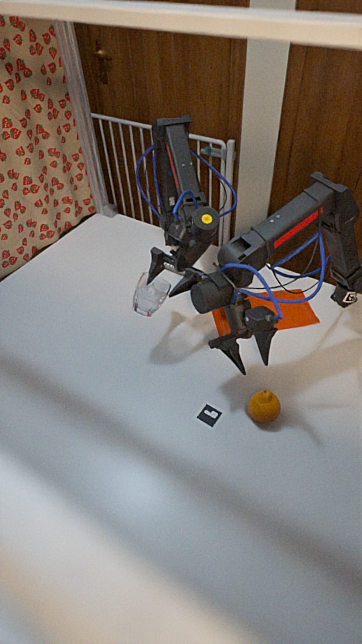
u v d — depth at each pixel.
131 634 0.067
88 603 0.071
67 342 1.055
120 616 0.069
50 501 0.083
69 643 0.074
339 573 0.673
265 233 0.756
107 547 0.077
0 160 1.102
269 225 0.763
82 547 0.077
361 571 0.673
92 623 0.069
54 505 0.082
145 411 0.902
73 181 1.377
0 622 0.076
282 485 0.777
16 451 0.846
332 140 1.693
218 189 2.299
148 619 0.069
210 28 0.370
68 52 1.105
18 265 1.281
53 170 1.282
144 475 0.801
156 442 0.849
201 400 0.917
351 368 0.964
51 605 0.072
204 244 0.954
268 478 0.787
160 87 2.081
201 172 2.287
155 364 0.994
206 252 1.306
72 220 1.429
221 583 0.669
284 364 0.979
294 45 1.543
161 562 0.693
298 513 0.741
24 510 0.082
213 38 1.786
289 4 1.467
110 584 0.072
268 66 1.640
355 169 1.718
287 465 0.804
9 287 1.219
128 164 2.549
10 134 1.102
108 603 0.070
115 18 0.414
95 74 2.236
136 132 2.352
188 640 0.067
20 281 1.237
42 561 0.075
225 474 0.796
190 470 0.804
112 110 2.343
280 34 0.343
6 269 1.252
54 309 1.145
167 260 0.965
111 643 0.067
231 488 0.777
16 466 0.090
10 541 0.078
